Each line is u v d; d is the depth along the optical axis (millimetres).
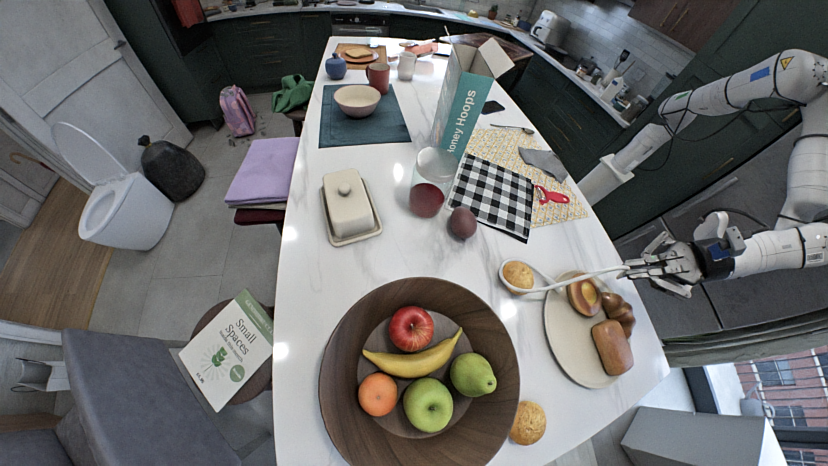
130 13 735
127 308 882
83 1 462
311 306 348
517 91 2097
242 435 743
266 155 672
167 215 1212
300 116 1012
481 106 374
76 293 802
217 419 751
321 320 339
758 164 460
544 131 1843
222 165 1554
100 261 957
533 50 1753
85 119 711
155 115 1228
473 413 278
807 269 298
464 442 243
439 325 354
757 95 190
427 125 668
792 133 321
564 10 1746
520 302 404
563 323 380
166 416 429
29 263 733
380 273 398
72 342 304
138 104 1061
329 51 923
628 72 1346
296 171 496
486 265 438
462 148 468
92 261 938
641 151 597
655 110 917
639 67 1248
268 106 2046
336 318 345
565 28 1687
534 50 1700
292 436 242
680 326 797
